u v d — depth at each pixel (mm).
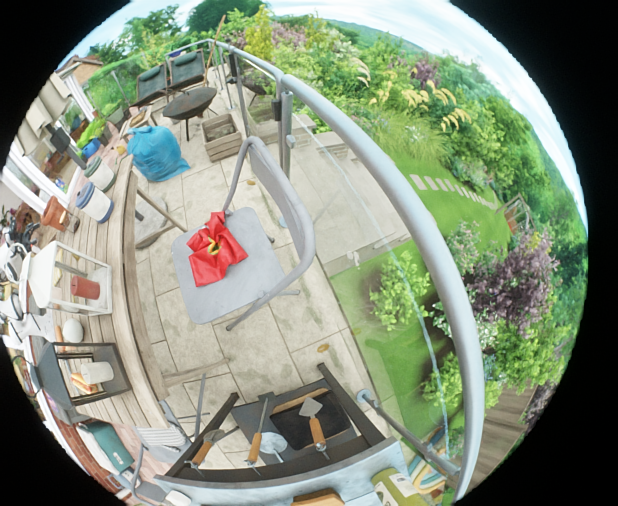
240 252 621
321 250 1175
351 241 1197
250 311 656
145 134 926
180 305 1019
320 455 243
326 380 713
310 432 631
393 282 2051
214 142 1192
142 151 964
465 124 3452
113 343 286
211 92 1207
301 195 1468
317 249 1176
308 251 339
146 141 935
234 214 702
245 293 609
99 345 236
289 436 615
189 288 609
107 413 209
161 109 1867
